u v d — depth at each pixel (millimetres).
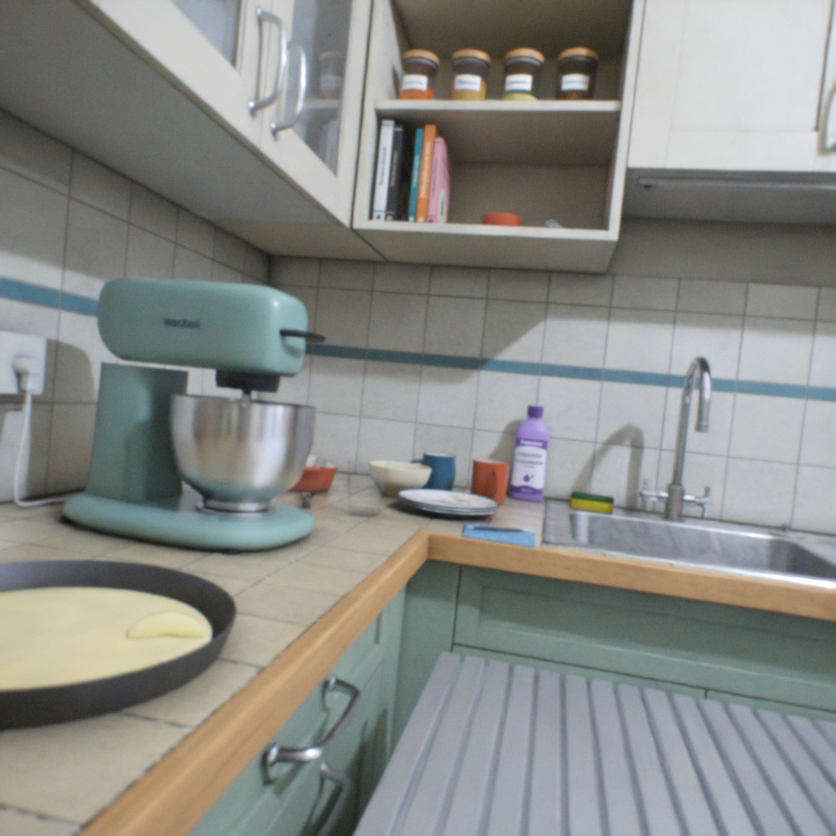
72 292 1087
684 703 901
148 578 652
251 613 631
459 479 1684
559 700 897
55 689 397
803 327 1514
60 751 379
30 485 1042
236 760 432
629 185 1377
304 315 936
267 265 1769
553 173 1613
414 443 1707
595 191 1593
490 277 1660
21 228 974
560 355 1627
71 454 1123
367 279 1727
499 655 1094
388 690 1072
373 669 953
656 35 1266
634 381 1592
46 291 1033
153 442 952
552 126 1396
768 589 973
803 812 672
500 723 816
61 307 1067
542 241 1349
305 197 1211
